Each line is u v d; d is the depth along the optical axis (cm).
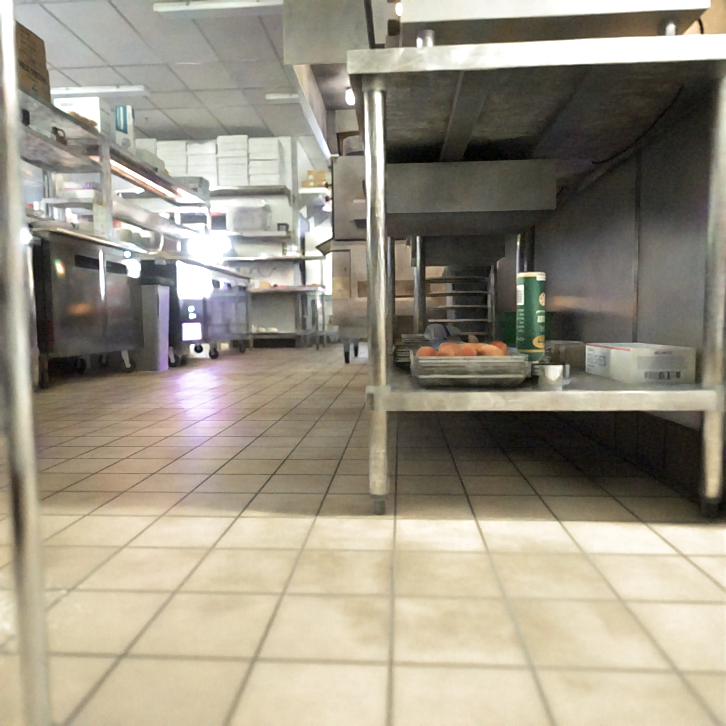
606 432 177.2
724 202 104.3
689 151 127.6
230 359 602.2
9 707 57.8
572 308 215.4
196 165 806.7
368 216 109.3
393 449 171.7
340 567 89.7
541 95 123.5
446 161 165.4
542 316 134.0
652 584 82.8
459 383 117.8
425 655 65.9
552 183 162.3
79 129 449.0
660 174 141.9
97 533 105.6
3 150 47.5
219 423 219.6
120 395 309.4
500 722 54.8
